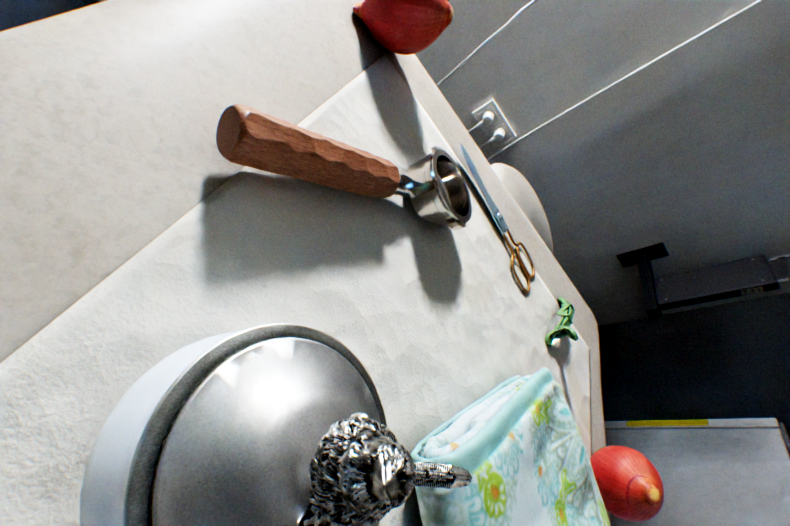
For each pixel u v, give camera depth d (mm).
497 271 426
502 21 1091
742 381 1423
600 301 1711
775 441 891
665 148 1187
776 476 802
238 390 110
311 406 115
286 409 110
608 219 1418
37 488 129
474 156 479
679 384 1546
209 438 100
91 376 147
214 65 234
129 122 187
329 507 80
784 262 1320
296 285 228
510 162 1383
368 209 297
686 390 1558
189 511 93
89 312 153
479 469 225
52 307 146
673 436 1038
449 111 464
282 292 219
